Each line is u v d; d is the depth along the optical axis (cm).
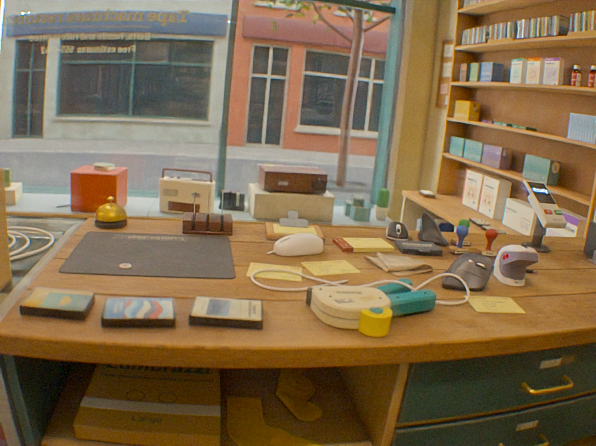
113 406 75.9
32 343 56.8
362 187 739.1
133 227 109.8
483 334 71.6
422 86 323.8
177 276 83.3
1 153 802.7
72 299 66.2
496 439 80.6
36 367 68.7
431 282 92.9
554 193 194.9
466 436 78.4
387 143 329.8
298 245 100.9
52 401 75.6
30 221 108.1
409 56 316.0
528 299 87.4
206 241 104.4
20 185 274.2
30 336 56.7
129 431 70.8
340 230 124.7
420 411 74.1
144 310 66.2
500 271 96.6
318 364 65.4
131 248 94.8
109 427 70.3
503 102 235.3
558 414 82.8
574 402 83.0
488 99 250.0
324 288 76.2
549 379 78.8
